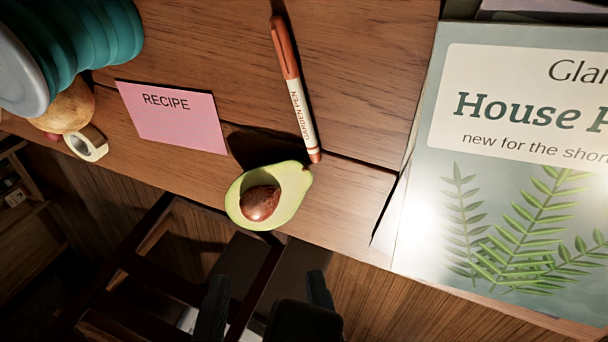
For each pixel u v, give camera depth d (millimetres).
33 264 2882
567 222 263
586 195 244
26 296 2914
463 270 341
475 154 256
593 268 282
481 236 304
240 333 828
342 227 392
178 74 335
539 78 208
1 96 263
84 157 473
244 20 272
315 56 269
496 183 265
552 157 236
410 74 250
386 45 244
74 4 267
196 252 2289
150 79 354
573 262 285
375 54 251
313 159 325
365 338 2172
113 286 1743
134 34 306
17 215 2621
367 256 409
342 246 415
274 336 89
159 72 343
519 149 241
